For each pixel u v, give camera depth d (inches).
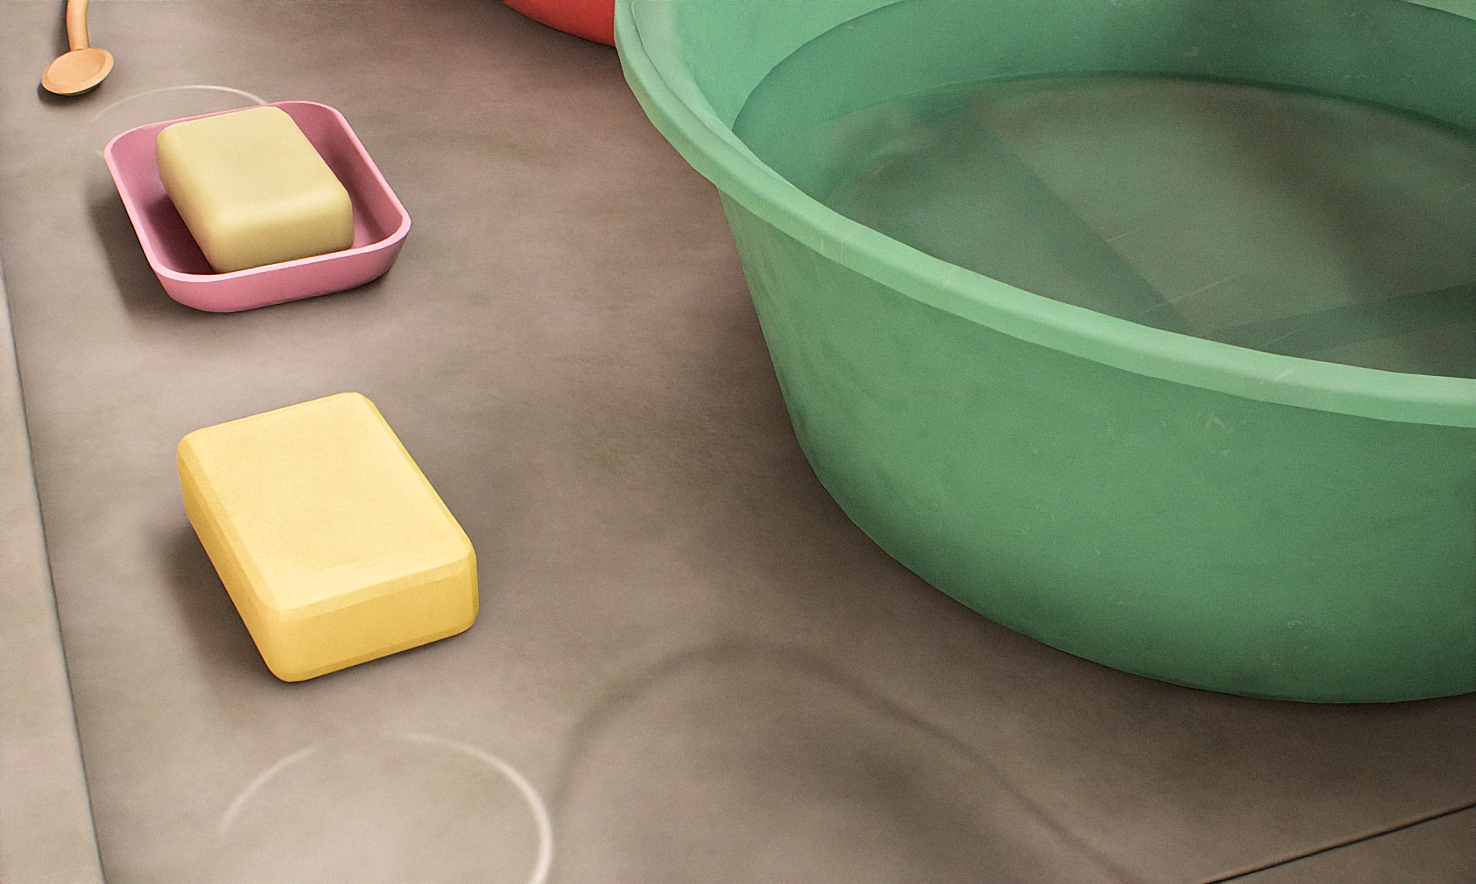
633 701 21.05
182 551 22.86
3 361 24.99
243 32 34.43
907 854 19.38
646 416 25.29
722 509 23.78
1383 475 17.57
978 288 17.01
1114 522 19.24
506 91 32.72
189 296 26.46
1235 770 20.40
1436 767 20.48
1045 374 18.02
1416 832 19.72
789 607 22.36
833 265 19.23
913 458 20.56
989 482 19.87
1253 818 19.85
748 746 20.55
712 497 23.96
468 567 21.13
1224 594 19.52
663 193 30.02
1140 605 20.15
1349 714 21.12
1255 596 19.43
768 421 25.27
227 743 20.36
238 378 25.75
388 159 30.70
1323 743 20.75
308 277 26.79
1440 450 17.19
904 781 20.19
